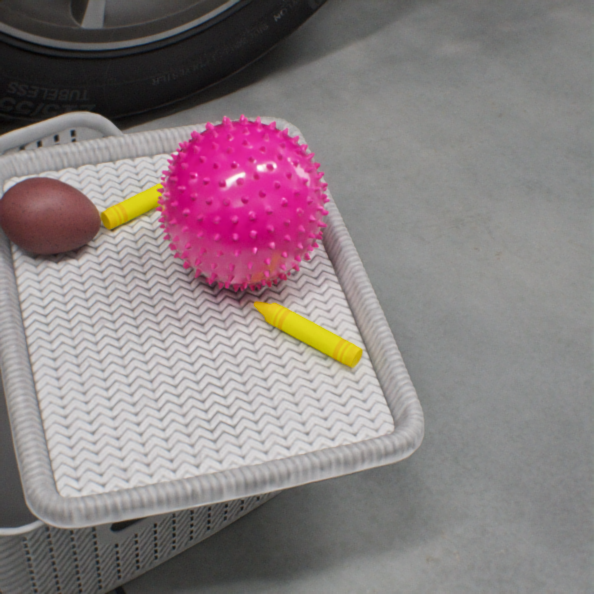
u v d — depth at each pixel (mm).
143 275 980
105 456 860
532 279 1205
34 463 836
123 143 1071
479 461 1053
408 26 1489
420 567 980
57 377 906
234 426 882
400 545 993
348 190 1282
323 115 1365
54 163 1060
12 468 1026
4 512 997
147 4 1272
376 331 932
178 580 964
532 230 1252
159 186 1027
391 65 1434
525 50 1465
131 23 1252
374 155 1322
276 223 897
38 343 927
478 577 976
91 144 1066
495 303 1181
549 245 1238
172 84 1315
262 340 939
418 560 985
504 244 1237
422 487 1033
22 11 1183
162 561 968
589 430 1081
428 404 1093
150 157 1078
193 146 908
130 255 994
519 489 1035
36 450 844
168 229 927
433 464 1049
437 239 1238
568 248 1237
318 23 1485
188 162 909
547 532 1008
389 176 1300
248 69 1417
